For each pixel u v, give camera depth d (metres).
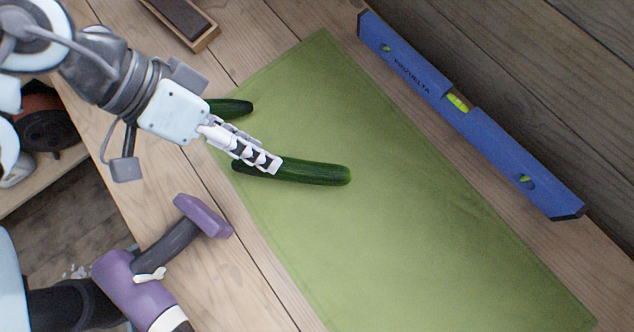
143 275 0.418
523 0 0.358
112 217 1.459
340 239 0.451
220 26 0.574
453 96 0.443
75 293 0.613
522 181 0.434
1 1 0.179
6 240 0.484
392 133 0.484
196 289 0.454
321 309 0.429
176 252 0.436
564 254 0.416
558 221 0.428
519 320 0.401
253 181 0.488
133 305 0.399
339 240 0.451
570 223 0.426
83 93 0.232
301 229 0.460
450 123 0.479
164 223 0.485
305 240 0.456
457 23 0.467
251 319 0.436
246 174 0.492
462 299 0.414
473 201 0.445
